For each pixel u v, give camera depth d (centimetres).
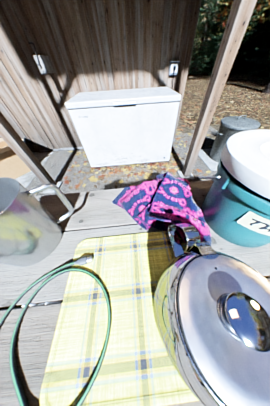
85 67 151.3
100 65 151.2
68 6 119.4
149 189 38.2
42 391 16.7
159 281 16.9
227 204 24.2
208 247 15.1
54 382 17.1
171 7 124.1
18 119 186.0
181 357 10.2
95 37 134.9
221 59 81.6
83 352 18.8
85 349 19.0
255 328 9.0
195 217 32.7
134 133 149.8
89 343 19.4
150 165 184.8
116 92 149.1
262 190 16.8
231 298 10.4
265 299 11.5
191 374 9.5
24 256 24.0
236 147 21.3
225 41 77.2
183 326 10.6
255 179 17.0
